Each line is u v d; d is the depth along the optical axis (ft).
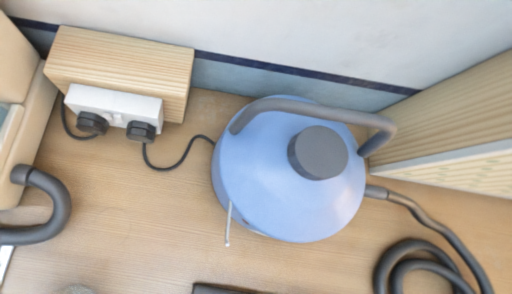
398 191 1.621
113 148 1.592
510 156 1.010
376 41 1.096
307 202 1.110
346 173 1.160
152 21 1.208
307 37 1.141
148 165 1.543
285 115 1.232
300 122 1.201
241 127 1.169
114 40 1.322
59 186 1.340
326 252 1.491
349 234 1.528
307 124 1.196
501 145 0.980
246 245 1.476
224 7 1.056
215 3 1.044
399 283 1.412
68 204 1.355
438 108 1.257
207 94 1.735
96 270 1.395
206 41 1.283
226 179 1.220
